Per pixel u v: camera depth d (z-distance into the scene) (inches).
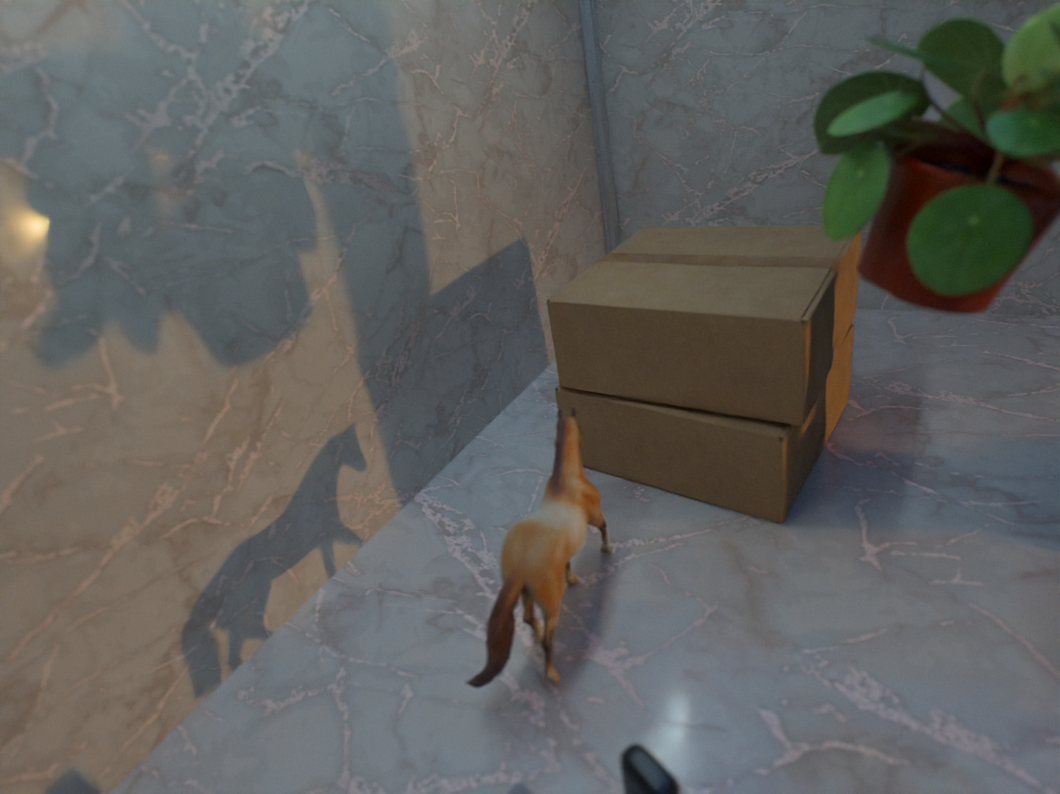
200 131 18.64
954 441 25.64
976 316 34.61
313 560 24.53
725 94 36.03
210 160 19.02
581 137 39.23
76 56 15.68
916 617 18.81
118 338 17.38
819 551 21.86
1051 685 16.25
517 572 17.52
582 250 41.20
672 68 36.80
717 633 19.70
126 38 16.61
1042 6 27.44
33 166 15.20
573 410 22.22
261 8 19.81
